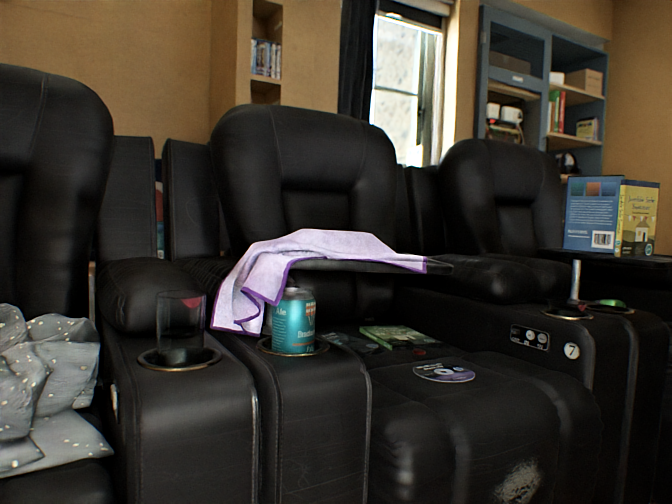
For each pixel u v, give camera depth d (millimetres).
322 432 631
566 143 3535
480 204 1654
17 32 2095
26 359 597
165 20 2403
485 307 1172
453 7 2778
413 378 886
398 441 672
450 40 2804
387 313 1531
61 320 867
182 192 1285
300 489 623
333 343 752
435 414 735
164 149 1297
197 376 583
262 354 681
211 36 2501
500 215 1749
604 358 953
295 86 2275
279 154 1292
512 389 845
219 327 795
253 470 587
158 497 531
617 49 3450
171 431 532
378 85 2771
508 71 2925
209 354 678
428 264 720
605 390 965
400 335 1205
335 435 642
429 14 2775
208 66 2531
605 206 1123
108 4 2267
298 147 1317
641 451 1067
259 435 596
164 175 1297
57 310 976
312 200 1358
